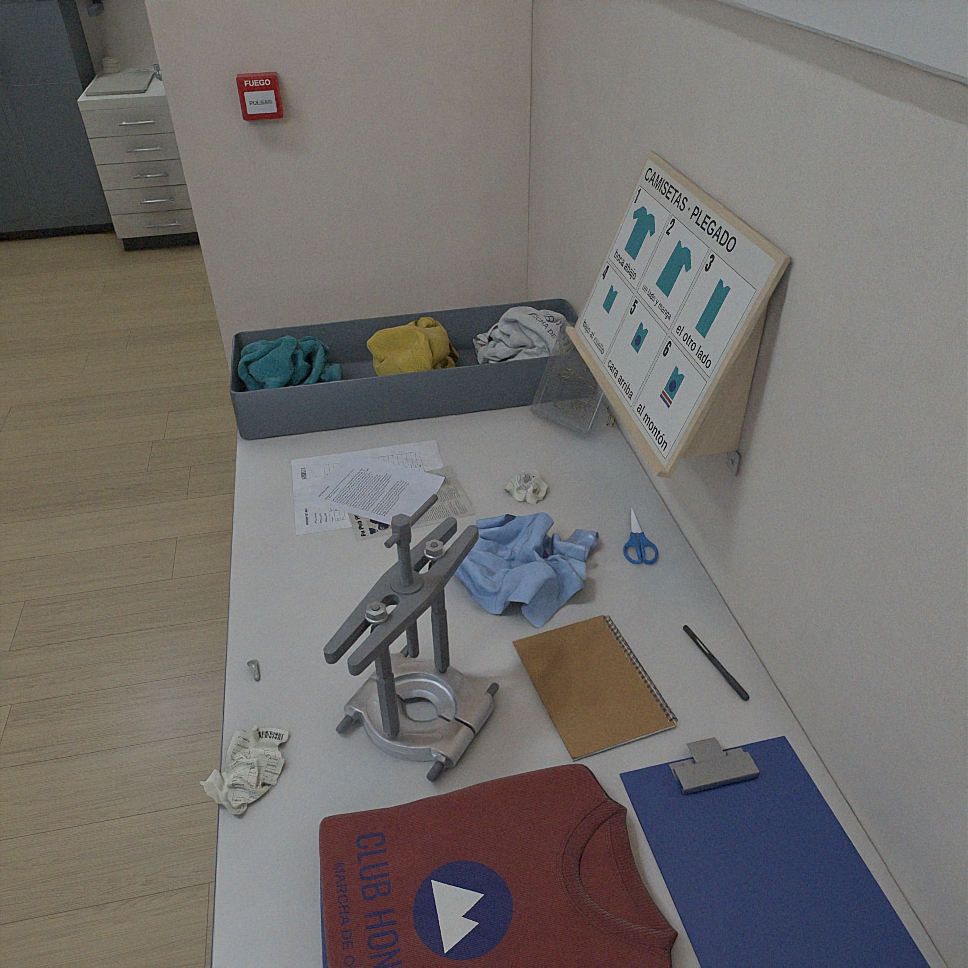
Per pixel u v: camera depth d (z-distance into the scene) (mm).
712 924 891
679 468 1383
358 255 2105
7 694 2095
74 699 2080
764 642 1167
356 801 1016
